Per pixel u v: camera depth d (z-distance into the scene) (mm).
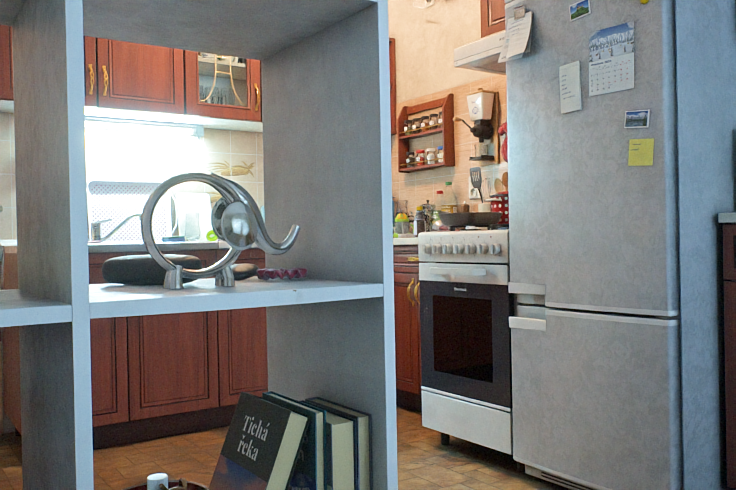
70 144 676
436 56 3792
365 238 916
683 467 1967
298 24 967
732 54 2122
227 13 914
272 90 1126
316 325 1025
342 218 961
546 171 2262
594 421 2126
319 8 903
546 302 2272
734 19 2130
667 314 1933
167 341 3045
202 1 867
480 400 2577
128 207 3492
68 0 675
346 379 961
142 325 2988
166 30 982
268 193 1145
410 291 3378
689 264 1985
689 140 1989
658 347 1955
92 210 3394
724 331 2043
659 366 1954
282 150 1102
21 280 924
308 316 1044
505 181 3332
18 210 933
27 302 717
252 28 981
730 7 2117
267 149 1144
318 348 1022
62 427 724
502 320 2477
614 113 2049
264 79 1148
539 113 2282
